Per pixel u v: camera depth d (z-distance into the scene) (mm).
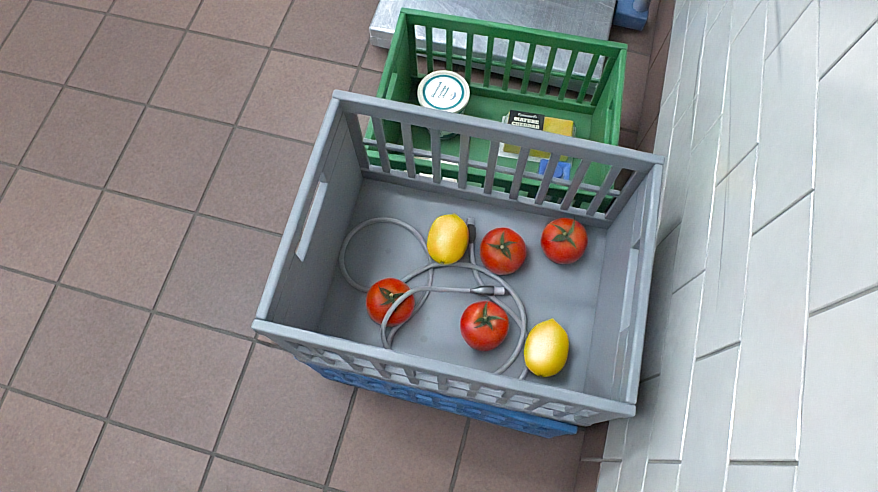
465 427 991
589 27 1184
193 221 1113
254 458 966
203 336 1035
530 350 763
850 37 426
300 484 953
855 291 349
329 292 833
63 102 1198
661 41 1173
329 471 963
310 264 721
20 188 1129
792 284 428
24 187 1130
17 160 1150
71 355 1018
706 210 660
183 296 1060
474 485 958
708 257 617
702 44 850
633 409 577
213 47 1250
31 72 1224
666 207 834
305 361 789
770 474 391
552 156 719
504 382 585
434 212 878
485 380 585
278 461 965
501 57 1158
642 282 624
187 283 1068
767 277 471
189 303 1055
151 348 1026
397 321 781
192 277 1072
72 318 1042
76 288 1063
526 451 978
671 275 731
